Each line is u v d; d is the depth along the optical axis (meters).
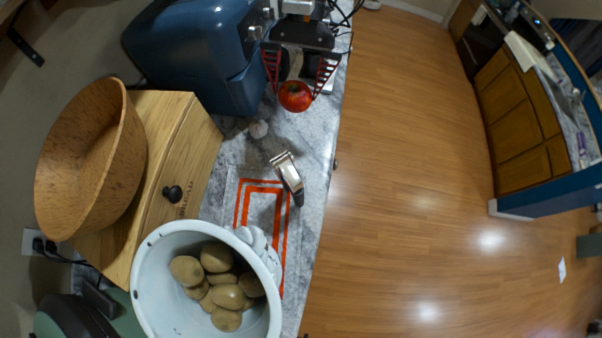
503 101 1.244
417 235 1.272
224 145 0.495
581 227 1.110
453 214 1.315
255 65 0.410
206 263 0.231
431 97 1.698
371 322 1.073
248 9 0.293
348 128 1.553
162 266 0.214
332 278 1.189
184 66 0.330
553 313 0.784
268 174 0.466
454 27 1.968
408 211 1.333
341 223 1.312
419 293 1.126
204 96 0.429
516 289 1.027
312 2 0.190
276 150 0.490
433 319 1.043
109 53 0.323
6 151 0.110
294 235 0.420
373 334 1.039
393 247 1.250
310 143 0.497
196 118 0.357
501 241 1.210
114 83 0.213
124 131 0.186
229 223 0.427
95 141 0.272
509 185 1.128
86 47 0.248
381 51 1.902
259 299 0.308
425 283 1.149
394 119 1.592
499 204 1.199
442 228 1.282
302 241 0.419
